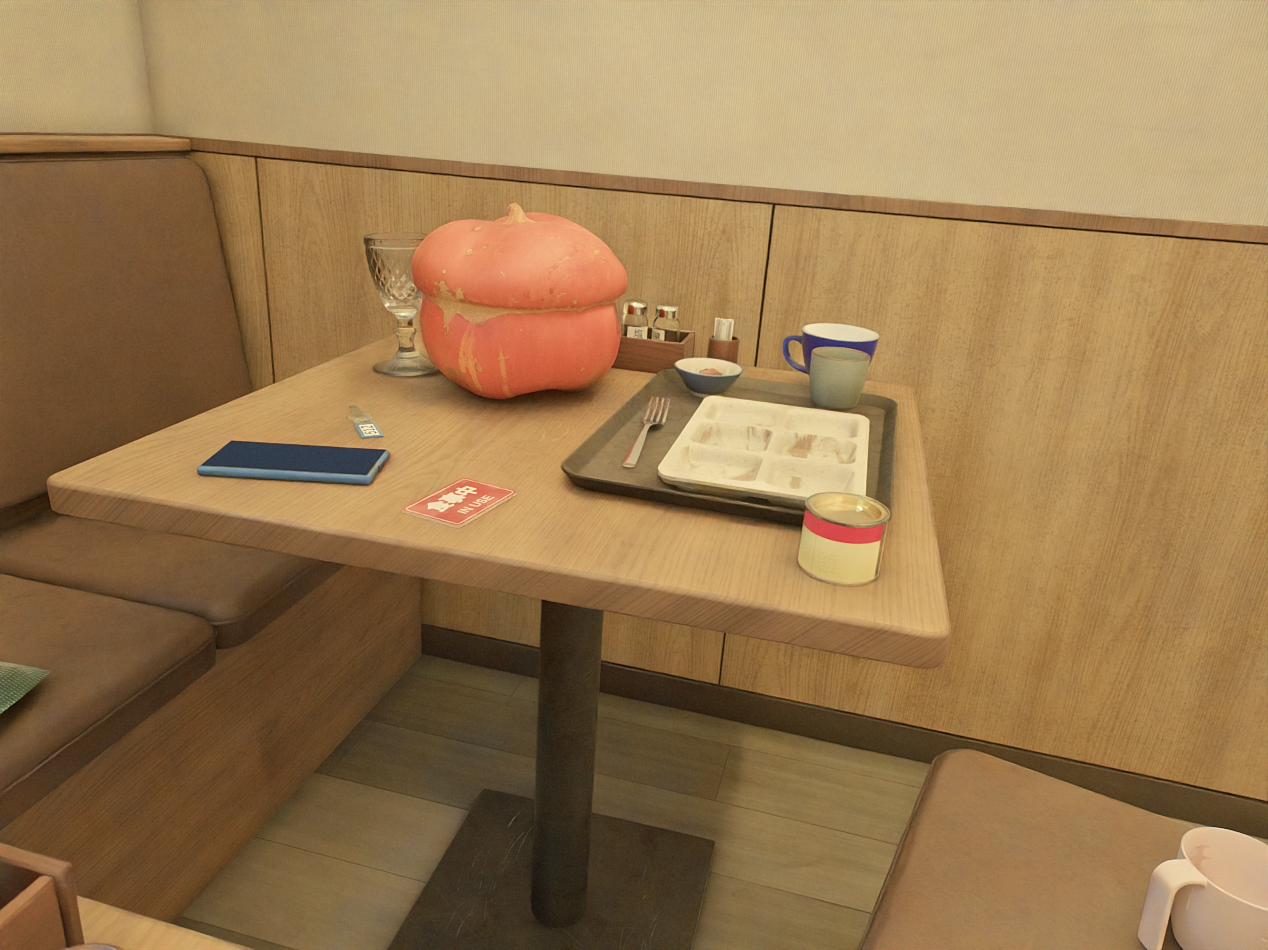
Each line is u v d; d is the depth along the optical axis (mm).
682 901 1302
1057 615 1502
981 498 1472
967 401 1428
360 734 1624
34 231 1296
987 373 1407
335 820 1429
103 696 997
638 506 819
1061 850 844
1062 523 1451
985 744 1608
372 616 1639
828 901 1343
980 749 1614
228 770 1301
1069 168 1289
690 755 1627
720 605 673
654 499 824
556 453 932
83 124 1501
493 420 1017
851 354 1116
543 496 826
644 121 1417
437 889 1294
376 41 1485
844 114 1341
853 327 1237
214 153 1626
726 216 1431
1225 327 1304
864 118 1336
